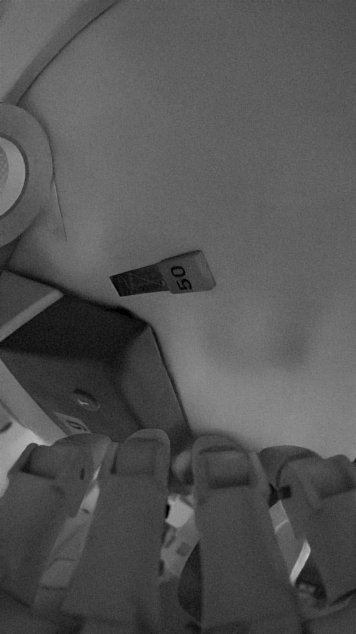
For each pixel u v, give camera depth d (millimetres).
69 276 163
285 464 50
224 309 91
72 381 116
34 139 88
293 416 99
